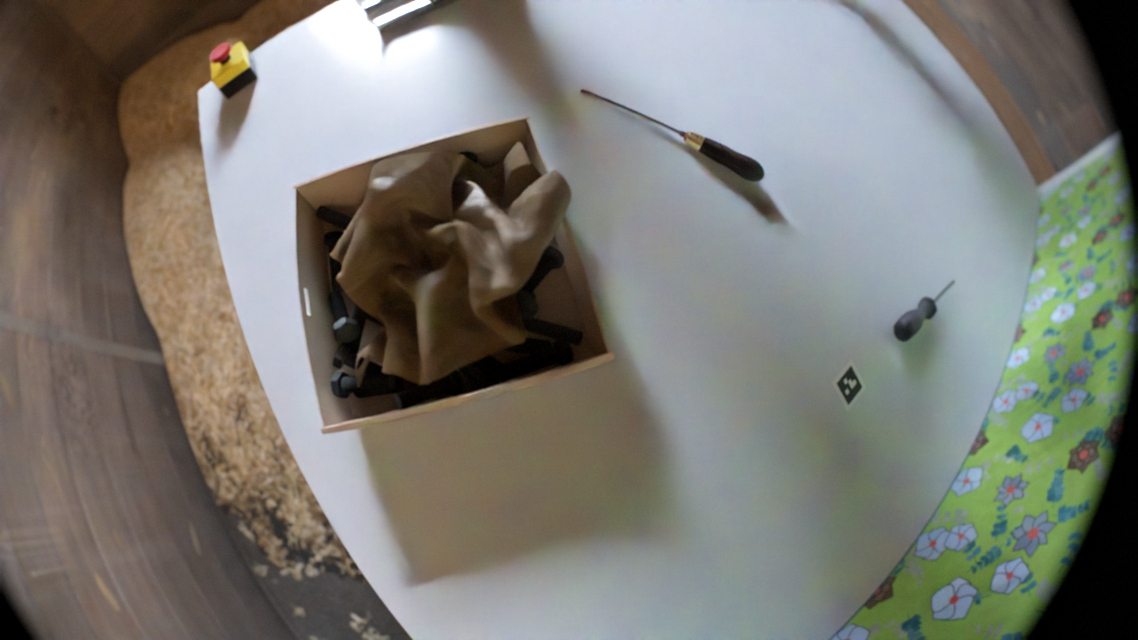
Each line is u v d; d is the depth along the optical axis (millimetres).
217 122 491
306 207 388
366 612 896
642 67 503
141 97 1241
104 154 1053
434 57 508
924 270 421
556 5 543
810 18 574
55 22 620
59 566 267
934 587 211
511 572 332
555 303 403
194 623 542
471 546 340
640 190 446
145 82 1255
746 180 452
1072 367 189
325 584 917
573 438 372
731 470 359
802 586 311
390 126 473
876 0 650
